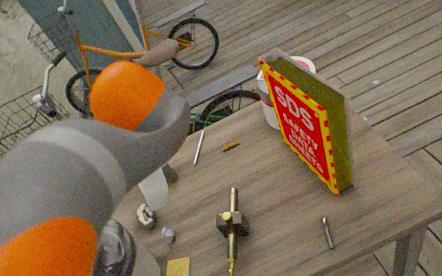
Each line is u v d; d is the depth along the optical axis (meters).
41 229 0.250
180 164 1.047
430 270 1.359
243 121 1.083
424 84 2.030
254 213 0.835
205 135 1.100
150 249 0.868
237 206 0.826
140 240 0.899
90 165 0.340
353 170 0.740
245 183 0.909
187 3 4.268
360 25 2.678
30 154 0.318
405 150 1.769
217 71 2.933
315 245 0.727
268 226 0.797
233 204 0.817
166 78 3.154
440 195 0.708
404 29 2.447
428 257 1.394
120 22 3.201
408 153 1.752
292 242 0.750
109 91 0.471
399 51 2.305
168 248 0.852
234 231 0.765
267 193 0.862
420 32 2.365
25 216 0.255
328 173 0.746
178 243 0.851
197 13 3.943
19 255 0.226
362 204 0.754
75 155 0.335
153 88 0.504
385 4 2.743
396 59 2.263
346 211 0.756
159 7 4.519
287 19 3.125
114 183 0.367
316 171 0.827
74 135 0.356
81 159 0.336
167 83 3.086
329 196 0.796
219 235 0.826
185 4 4.269
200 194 0.937
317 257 0.708
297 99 0.659
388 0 2.776
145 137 0.431
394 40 2.402
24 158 0.314
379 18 2.643
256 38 3.099
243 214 0.844
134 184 0.431
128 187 0.411
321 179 0.826
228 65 2.937
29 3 2.880
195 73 3.036
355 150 0.859
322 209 0.779
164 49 1.513
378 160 0.816
